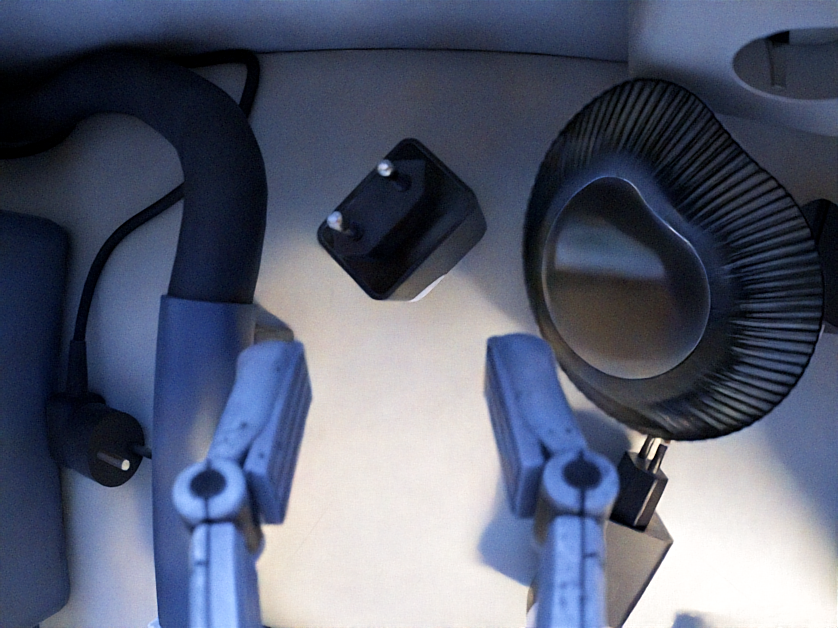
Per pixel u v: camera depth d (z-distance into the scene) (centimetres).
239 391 9.8
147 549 24.6
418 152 16.4
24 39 20.7
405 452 22.1
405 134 22.2
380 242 15.0
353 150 22.6
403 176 14.1
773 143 19.3
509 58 21.4
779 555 19.1
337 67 22.7
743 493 19.5
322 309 22.8
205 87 19.1
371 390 22.4
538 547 8.5
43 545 22.5
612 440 20.6
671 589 20.0
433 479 21.9
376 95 22.4
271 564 23.3
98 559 25.3
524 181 21.3
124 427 22.8
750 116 13.7
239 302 17.5
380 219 14.8
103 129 25.2
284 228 23.1
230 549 6.9
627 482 17.3
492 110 21.5
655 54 11.5
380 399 22.3
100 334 25.0
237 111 18.9
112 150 25.0
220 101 18.7
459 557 21.7
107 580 25.3
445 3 18.1
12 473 20.8
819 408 18.9
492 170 21.5
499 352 10.7
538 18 18.3
